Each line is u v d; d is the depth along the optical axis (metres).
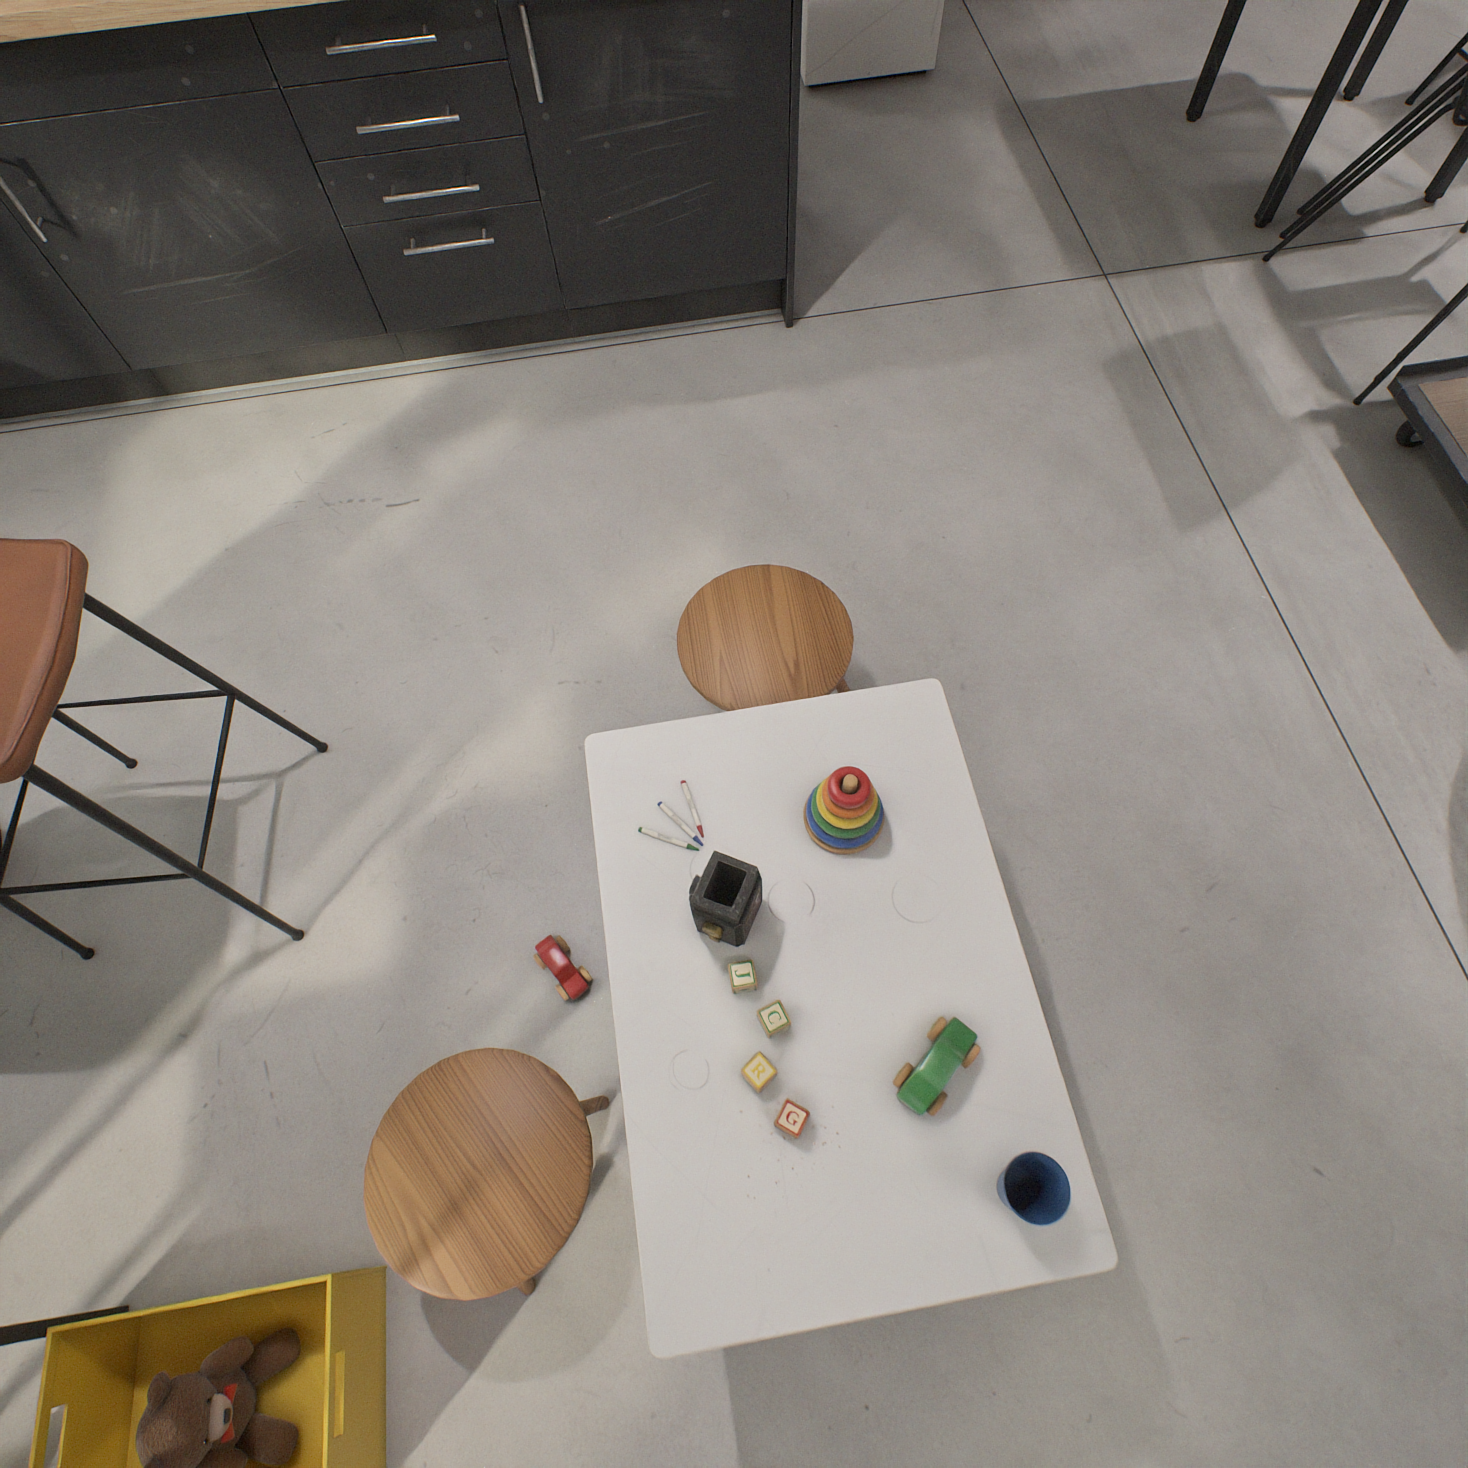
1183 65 2.973
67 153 1.833
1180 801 1.864
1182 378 2.373
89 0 1.605
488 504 2.253
